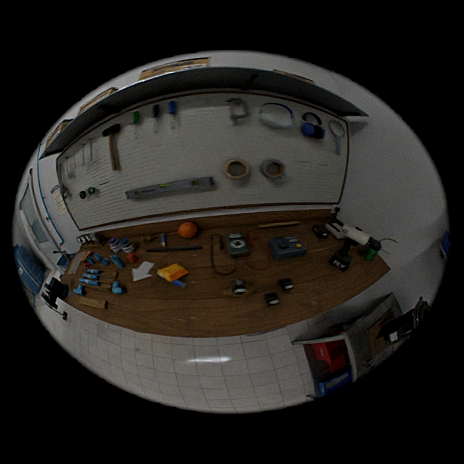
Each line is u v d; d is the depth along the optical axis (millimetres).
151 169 526
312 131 400
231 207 733
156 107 271
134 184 556
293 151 546
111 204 592
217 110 369
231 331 309
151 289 443
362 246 580
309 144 513
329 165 600
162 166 547
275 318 339
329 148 520
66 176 314
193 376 408
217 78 164
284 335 810
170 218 753
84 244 666
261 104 350
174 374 390
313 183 682
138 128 356
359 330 232
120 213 645
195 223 776
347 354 300
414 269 183
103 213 614
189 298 421
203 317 355
